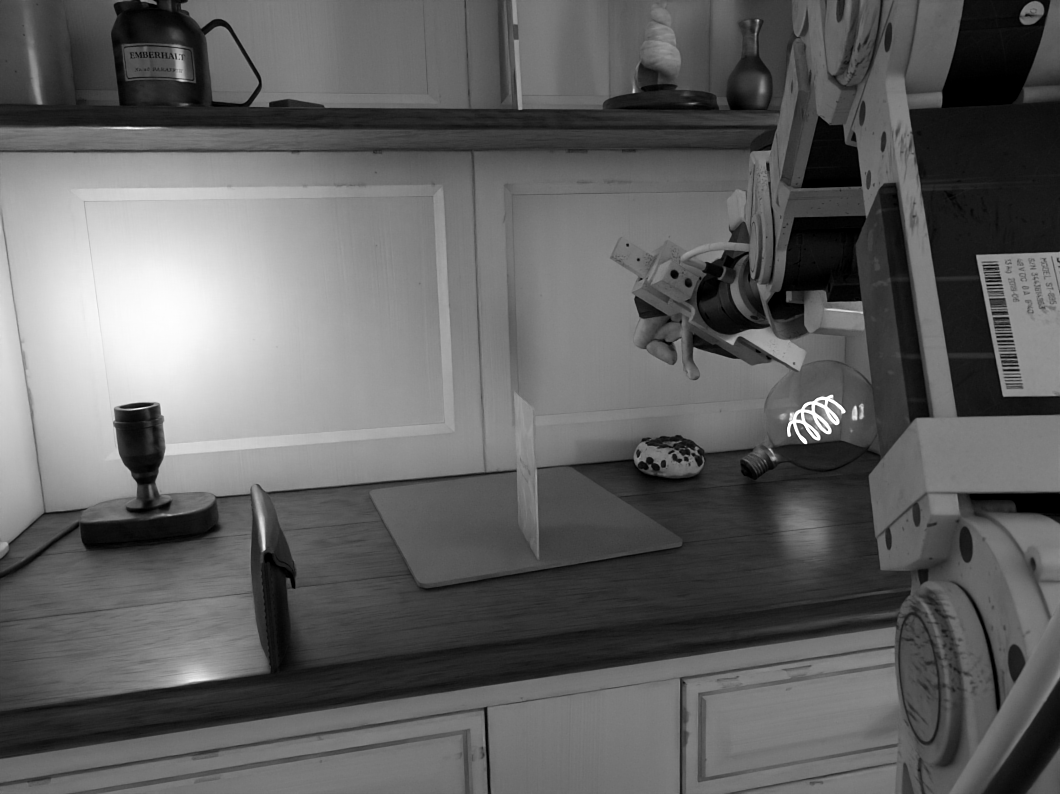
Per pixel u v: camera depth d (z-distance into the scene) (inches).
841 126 16.32
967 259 9.66
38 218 30.59
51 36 26.53
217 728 19.82
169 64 26.59
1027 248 9.62
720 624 21.84
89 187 30.78
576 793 22.39
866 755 24.36
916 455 8.62
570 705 21.88
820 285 20.26
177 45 26.65
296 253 33.11
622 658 21.04
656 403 37.76
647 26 31.51
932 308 9.44
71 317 31.42
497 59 33.23
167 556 27.47
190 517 29.06
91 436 32.32
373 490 33.62
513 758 21.78
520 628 21.55
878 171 11.05
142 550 28.10
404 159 33.11
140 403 29.81
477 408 35.59
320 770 20.58
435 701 20.97
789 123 16.71
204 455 33.39
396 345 34.65
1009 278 9.49
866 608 22.67
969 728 7.34
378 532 29.14
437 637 21.19
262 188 32.16
